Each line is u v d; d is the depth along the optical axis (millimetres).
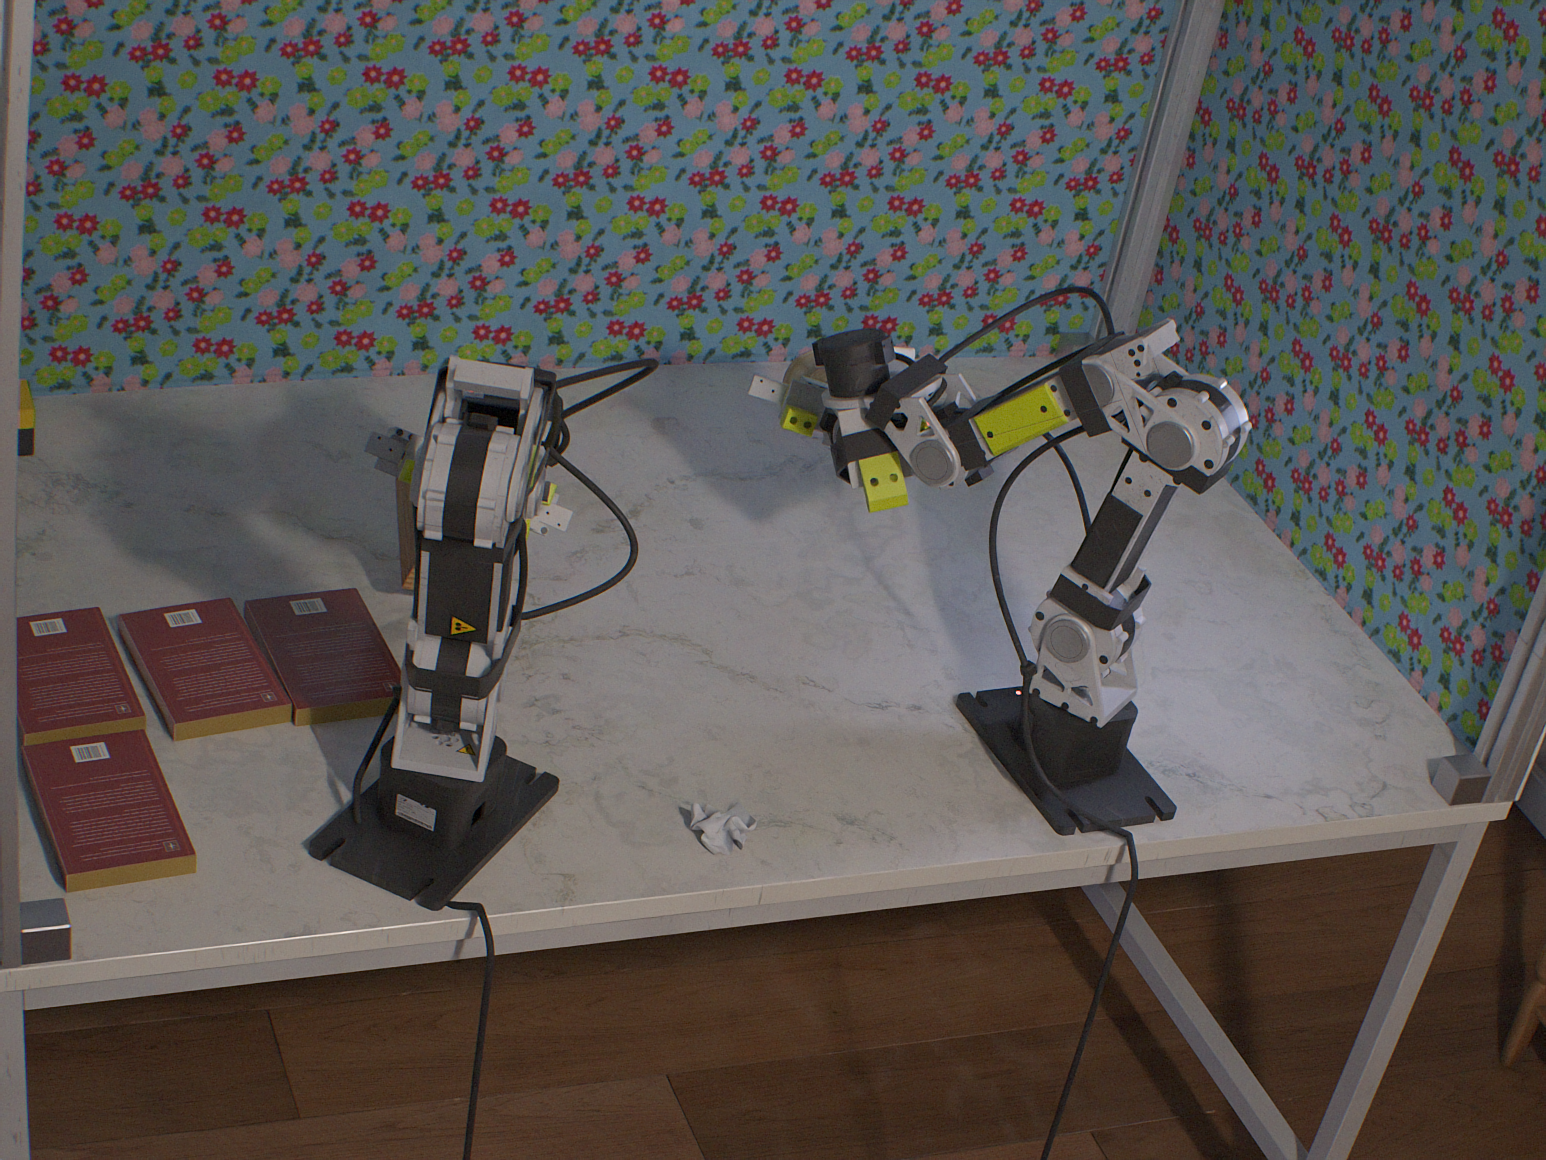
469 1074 3049
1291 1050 3381
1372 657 2679
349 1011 3092
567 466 2095
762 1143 3056
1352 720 2573
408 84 2529
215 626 2291
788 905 2227
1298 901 3645
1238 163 2818
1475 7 2402
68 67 2364
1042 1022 3329
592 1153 2988
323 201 2579
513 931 2106
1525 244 2390
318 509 2512
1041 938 3465
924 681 2474
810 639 2493
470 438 1871
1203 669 2591
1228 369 2891
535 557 2516
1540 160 2351
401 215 2626
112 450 2531
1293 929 3591
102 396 2611
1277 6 2706
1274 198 2764
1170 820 2373
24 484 2453
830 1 2655
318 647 2296
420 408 2706
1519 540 2460
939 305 2976
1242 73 2786
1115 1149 3166
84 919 1983
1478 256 2458
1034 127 2861
